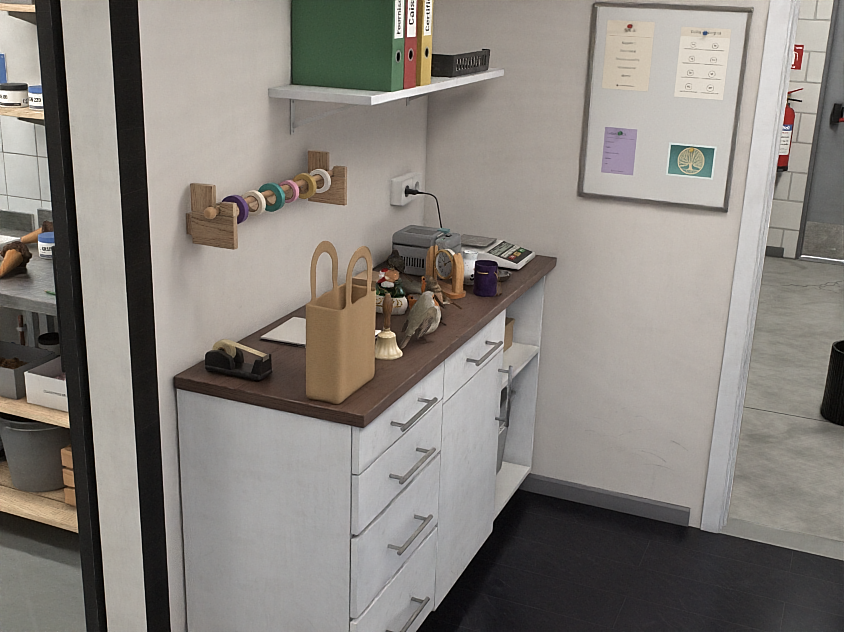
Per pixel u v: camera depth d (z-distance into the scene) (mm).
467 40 3442
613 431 3625
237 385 2354
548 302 3587
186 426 2433
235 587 2514
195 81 2315
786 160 6904
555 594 3182
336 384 2249
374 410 2264
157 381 2355
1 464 3527
